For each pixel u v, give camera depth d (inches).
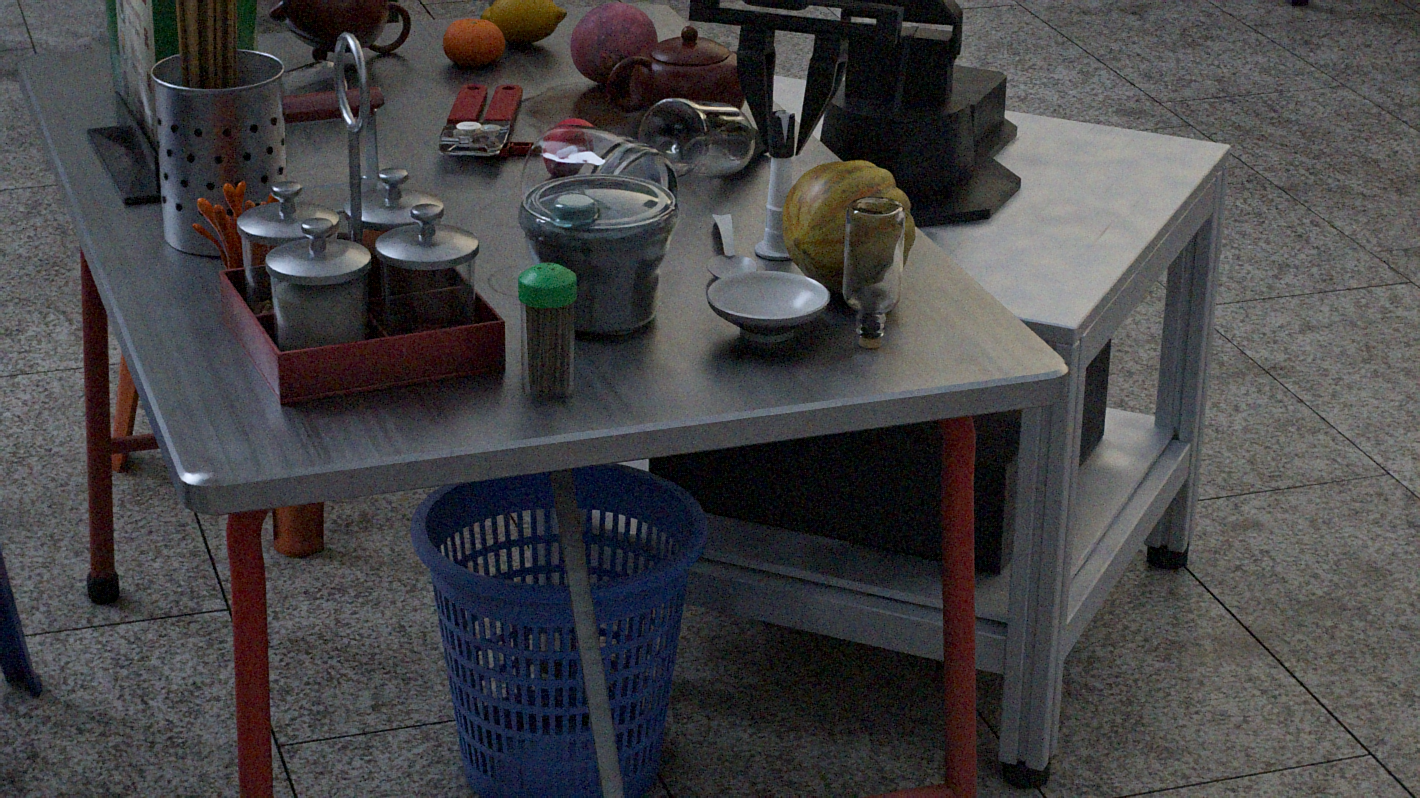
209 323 78.30
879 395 74.88
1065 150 103.69
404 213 76.70
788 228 79.74
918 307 80.20
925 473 96.90
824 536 99.58
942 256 83.76
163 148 82.14
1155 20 176.08
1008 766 96.09
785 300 79.05
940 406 75.53
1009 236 95.79
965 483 80.16
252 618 74.42
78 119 93.46
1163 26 174.97
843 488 98.42
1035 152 103.43
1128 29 174.27
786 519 99.82
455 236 75.05
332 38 97.41
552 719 91.58
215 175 81.65
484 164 90.16
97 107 94.58
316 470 70.37
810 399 74.48
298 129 92.88
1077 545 99.29
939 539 97.66
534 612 89.42
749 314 78.51
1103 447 106.51
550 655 90.24
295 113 86.73
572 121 87.59
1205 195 102.60
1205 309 105.81
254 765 75.83
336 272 73.06
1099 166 102.21
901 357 77.02
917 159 97.12
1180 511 109.33
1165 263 98.76
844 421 74.74
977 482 96.23
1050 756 96.27
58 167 89.68
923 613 95.58
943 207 97.15
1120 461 105.44
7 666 100.85
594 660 81.68
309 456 70.85
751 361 76.60
